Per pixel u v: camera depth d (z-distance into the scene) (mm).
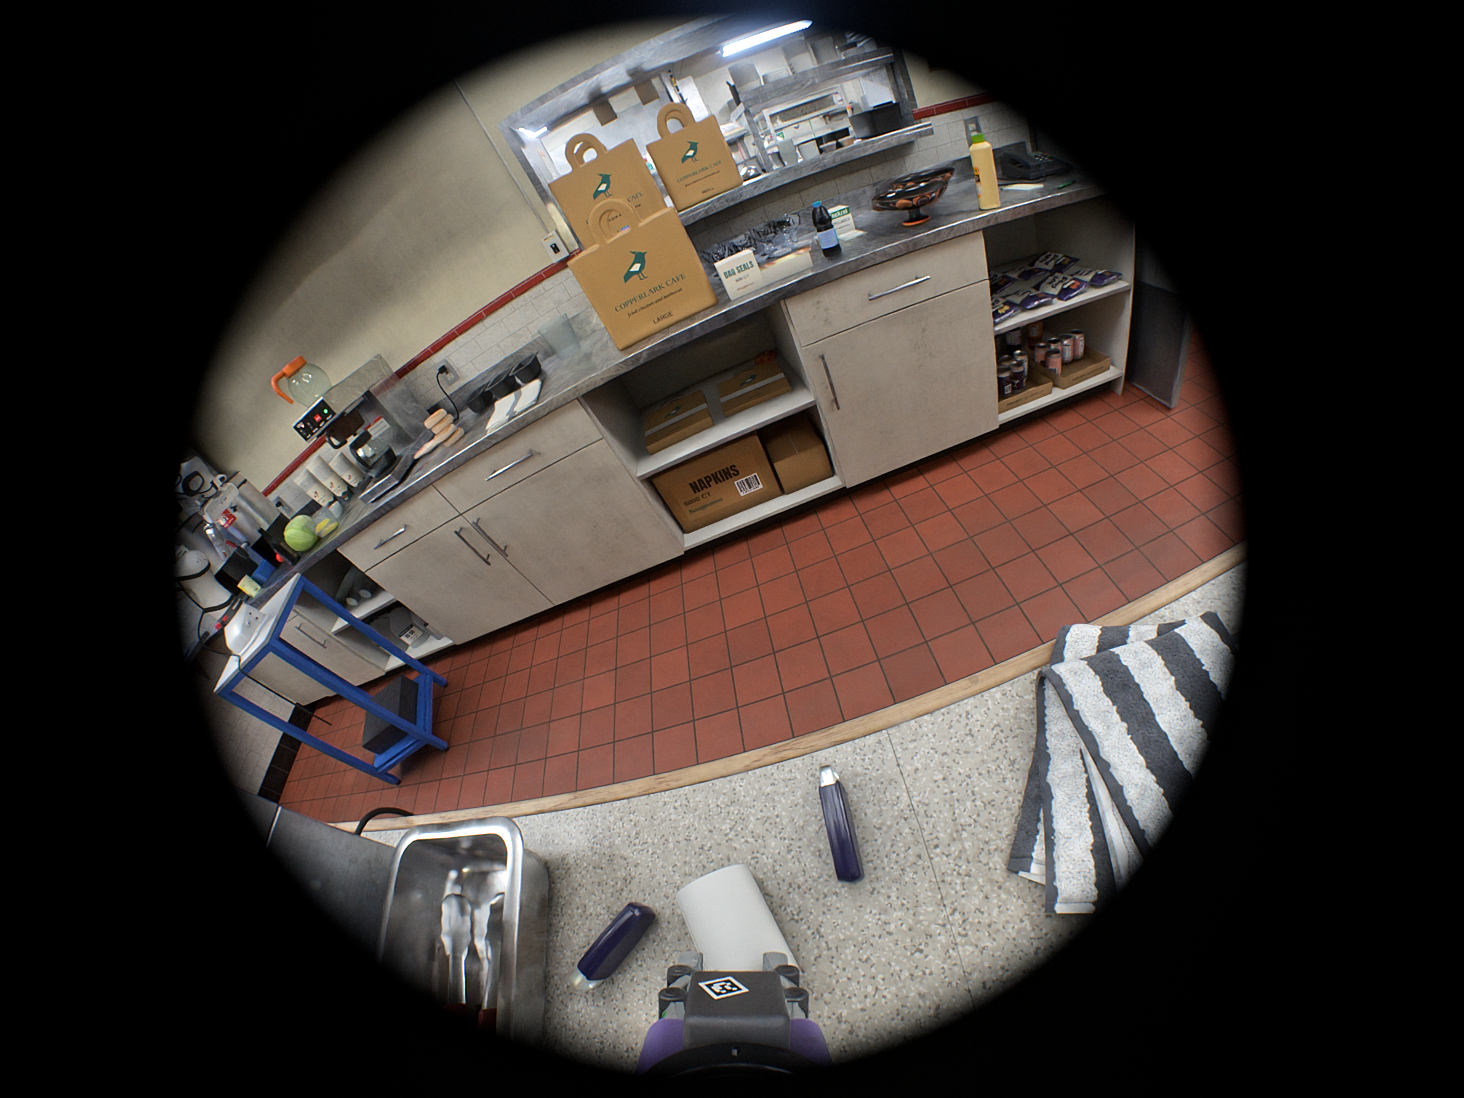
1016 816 236
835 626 1423
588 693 1659
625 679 1634
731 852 299
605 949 249
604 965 248
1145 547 1085
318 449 1889
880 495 1720
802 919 249
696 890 244
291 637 1922
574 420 1374
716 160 1316
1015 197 1051
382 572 1697
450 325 1636
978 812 249
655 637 1715
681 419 1638
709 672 1507
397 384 1641
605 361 1316
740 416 1555
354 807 1728
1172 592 269
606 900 304
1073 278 1256
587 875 324
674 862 309
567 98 1203
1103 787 201
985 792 255
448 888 346
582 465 1488
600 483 1544
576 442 1427
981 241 1082
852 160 1372
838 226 1331
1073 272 1361
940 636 1241
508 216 1396
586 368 1357
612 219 1395
